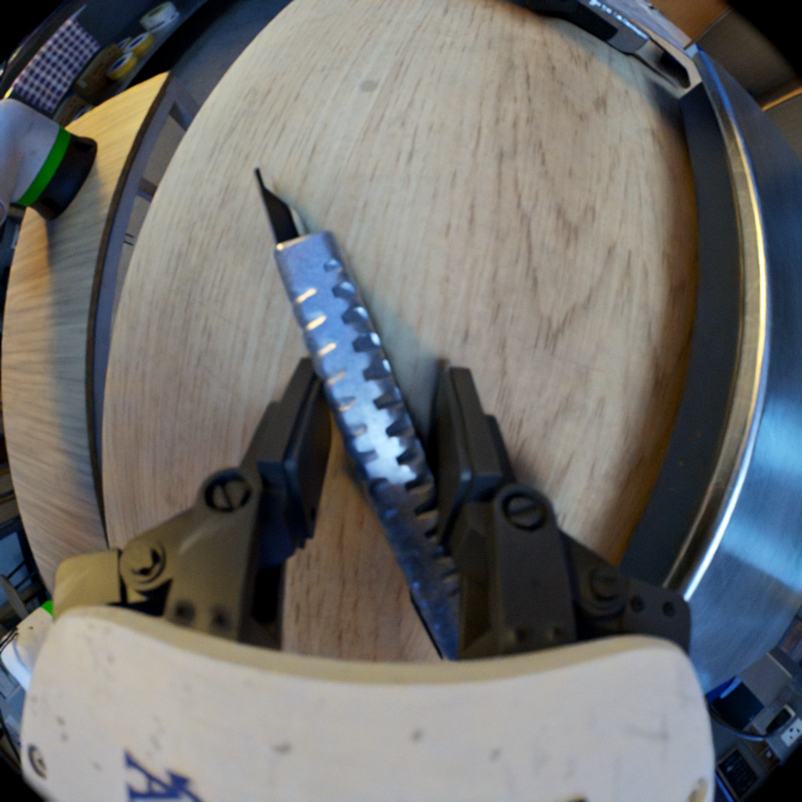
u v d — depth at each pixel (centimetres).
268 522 5.5
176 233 9.9
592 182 9.7
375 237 10.1
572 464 11.3
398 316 10.5
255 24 70.0
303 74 8.8
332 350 7.7
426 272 10.3
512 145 9.5
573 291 10.4
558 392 10.9
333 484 11.3
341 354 7.7
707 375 8.5
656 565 8.7
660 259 10.1
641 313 10.5
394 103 9.2
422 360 10.7
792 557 6.6
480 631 5.5
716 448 7.6
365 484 8.1
